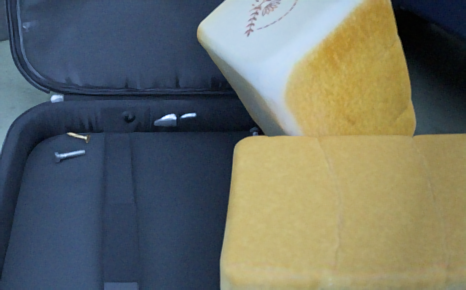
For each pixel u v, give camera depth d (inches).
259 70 8.28
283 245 6.43
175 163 14.59
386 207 6.24
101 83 15.12
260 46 8.57
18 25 14.14
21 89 20.27
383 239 5.69
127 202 12.21
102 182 13.92
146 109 15.40
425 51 24.70
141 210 12.82
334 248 5.98
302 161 8.12
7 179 12.33
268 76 8.12
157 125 15.84
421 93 19.52
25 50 14.46
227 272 6.49
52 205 13.08
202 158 14.76
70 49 14.64
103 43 14.45
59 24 14.19
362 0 7.25
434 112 17.86
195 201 13.03
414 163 6.84
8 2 13.53
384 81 8.59
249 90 9.55
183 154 14.98
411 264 5.03
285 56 7.87
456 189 5.80
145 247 11.62
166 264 11.09
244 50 8.93
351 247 5.84
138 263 10.35
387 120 9.44
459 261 4.60
